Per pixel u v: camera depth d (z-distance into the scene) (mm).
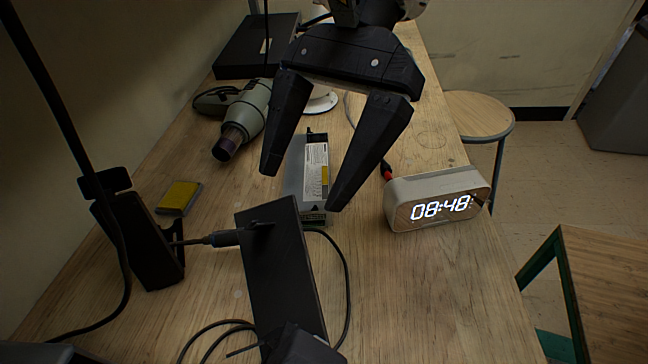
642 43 1534
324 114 683
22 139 403
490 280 389
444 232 444
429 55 1793
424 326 354
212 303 388
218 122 683
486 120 1082
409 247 430
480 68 1831
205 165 580
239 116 568
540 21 1622
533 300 1222
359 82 245
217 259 433
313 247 439
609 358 490
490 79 1877
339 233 453
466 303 371
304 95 293
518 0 1558
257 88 626
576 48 1712
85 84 497
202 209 502
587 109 1918
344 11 231
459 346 338
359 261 419
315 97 656
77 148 178
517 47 1728
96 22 516
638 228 1430
